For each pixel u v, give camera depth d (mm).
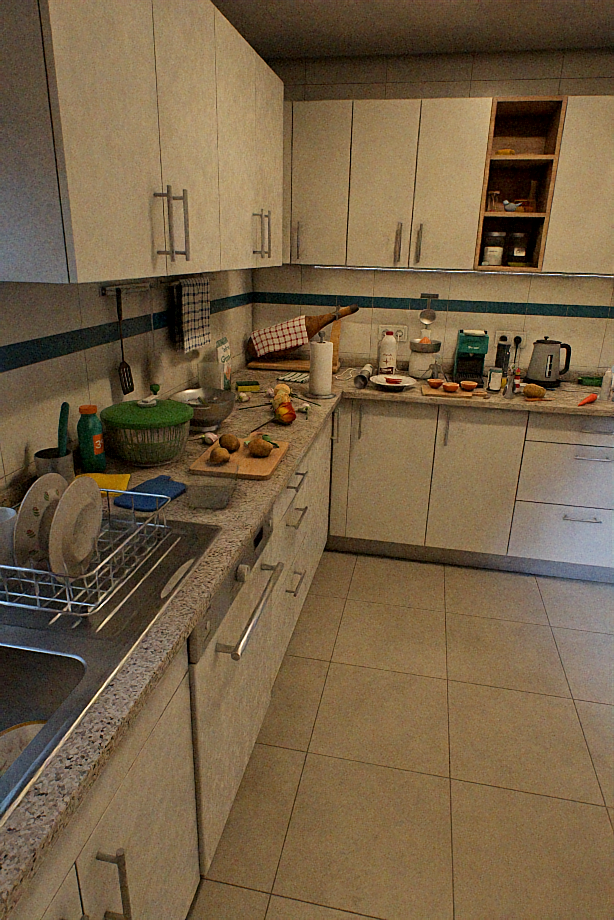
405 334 3189
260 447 1778
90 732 792
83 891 831
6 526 1082
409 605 2675
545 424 2641
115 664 915
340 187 2715
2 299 1372
